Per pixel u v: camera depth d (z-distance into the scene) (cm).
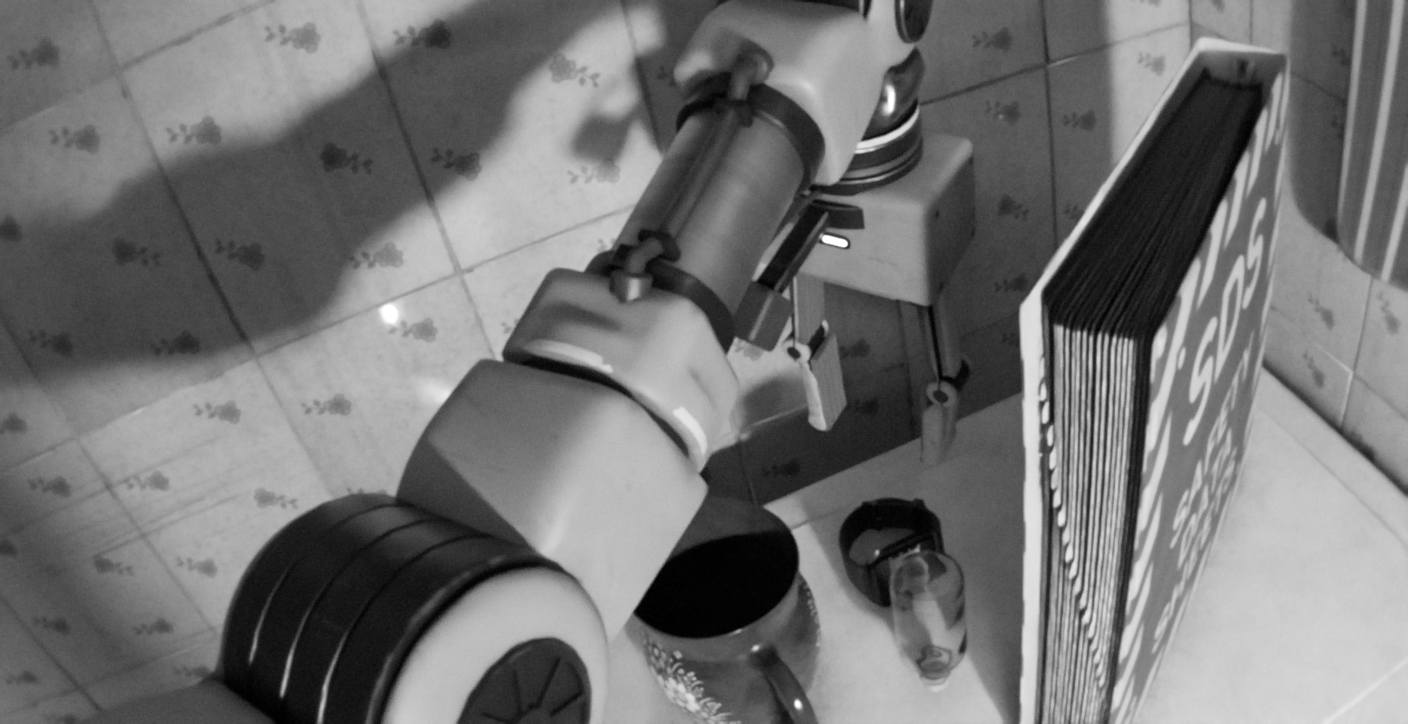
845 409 91.1
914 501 69.5
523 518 29.3
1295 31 69.6
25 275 59.8
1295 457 67.8
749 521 59.9
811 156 38.2
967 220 50.2
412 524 28.9
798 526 74.0
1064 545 45.3
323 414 73.9
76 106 55.8
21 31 51.8
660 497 32.6
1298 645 56.6
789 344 59.5
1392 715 51.1
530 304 34.6
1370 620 56.2
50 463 67.3
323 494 77.5
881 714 60.7
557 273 34.8
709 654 54.1
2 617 72.1
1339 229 68.1
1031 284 91.0
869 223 47.4
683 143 37.4
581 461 29.8
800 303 56.7
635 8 66.2
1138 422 38.8
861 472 76.7
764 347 45.7
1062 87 80.9
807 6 39.4
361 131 64.1
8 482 66.6
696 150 36.8
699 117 37.9
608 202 73.1
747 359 84.6
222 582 78.3
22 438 65.4
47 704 78.1
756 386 86.4
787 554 58.5
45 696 77.7
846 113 39.4
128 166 59.2
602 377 32.2
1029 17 76.4
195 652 81.0
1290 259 81.0
